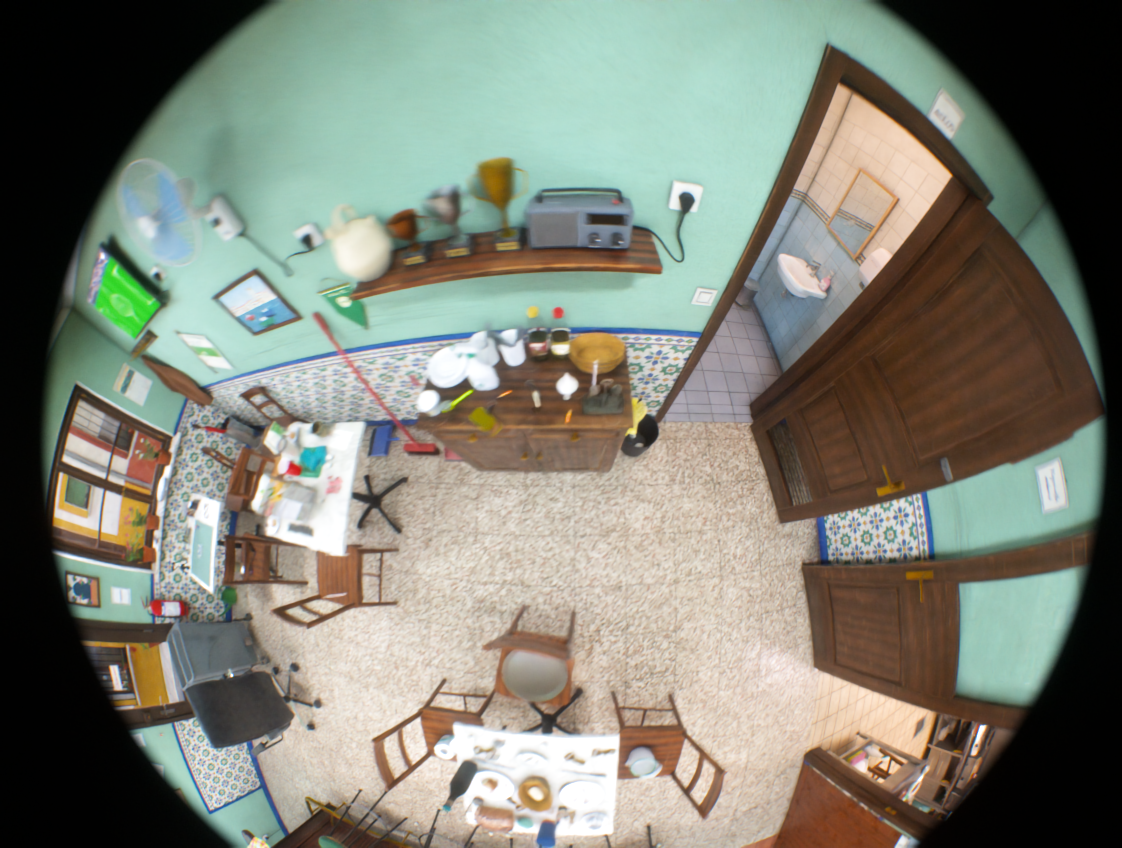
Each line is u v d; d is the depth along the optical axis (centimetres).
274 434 159.8
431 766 113.0
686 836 80.2
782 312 211.5
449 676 144.4
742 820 79.8
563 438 125.4
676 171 52.8
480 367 101.7
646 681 143.4
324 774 88.8
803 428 145.5
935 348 54.7
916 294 56.4
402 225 53.8
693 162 49.5
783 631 147.8
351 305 90.9
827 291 151.5
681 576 168.1
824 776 70.5
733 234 68.2
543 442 130.4
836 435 119.9
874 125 50.8
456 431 118.6
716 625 154.6
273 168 31.8
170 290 42.2
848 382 106.0
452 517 184.3
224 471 167.2
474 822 55.8
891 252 86.6
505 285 92.7
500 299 99.0
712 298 94.1
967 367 41.8
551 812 61.3
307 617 150.8
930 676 42.3
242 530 172.7
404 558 173.5
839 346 111.2
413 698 135.7
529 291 96.0
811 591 150.3
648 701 137.7
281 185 37.8
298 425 119.8
